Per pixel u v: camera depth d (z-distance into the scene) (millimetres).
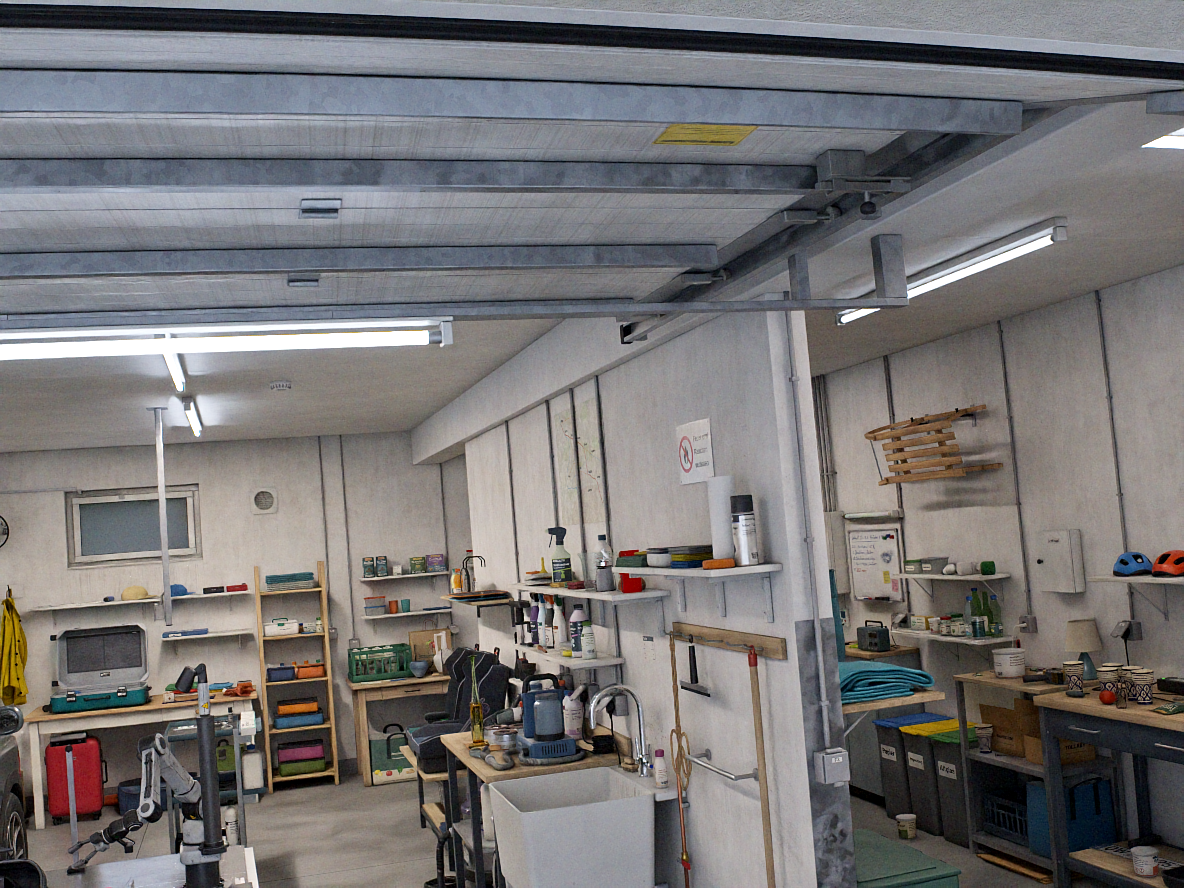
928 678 3430
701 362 3747
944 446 6123
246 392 6491
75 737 4124
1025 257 4456
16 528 8654
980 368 6237
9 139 1620
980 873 5475
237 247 2318
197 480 9064
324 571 8898
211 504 9077
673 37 1063
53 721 8012
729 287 2922
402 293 2885
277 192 1983
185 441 8940
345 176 1835
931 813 6179
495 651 6741
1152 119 1957
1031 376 5834
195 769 8853
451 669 7318
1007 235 4049
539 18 1010
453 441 7723
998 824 5820
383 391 6934
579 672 5315
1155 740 4399
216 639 8991
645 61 1172
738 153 1977
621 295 3136
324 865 6559
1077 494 5552
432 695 9424
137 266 2267
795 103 1491
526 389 5737
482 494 7204
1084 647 5341
